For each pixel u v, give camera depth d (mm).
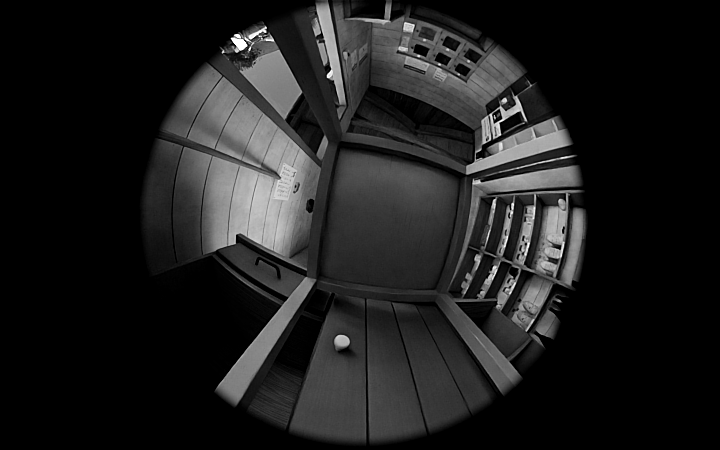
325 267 370
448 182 342
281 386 184
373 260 366
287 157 844
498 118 753
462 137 2097
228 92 164
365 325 295
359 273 370
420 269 367
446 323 320
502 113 652
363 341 228
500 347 222
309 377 105
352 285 354
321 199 319
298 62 67
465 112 1522
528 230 700
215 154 235
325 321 262
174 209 142
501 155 163
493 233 1141
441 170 339
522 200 759
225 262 291
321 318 286
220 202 398
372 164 342
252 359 68
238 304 282
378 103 2030
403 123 2451
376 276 370
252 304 277
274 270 379
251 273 303
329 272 371
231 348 216
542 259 428
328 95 153
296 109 1531
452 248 341
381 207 352
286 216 1135
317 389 86
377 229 358
